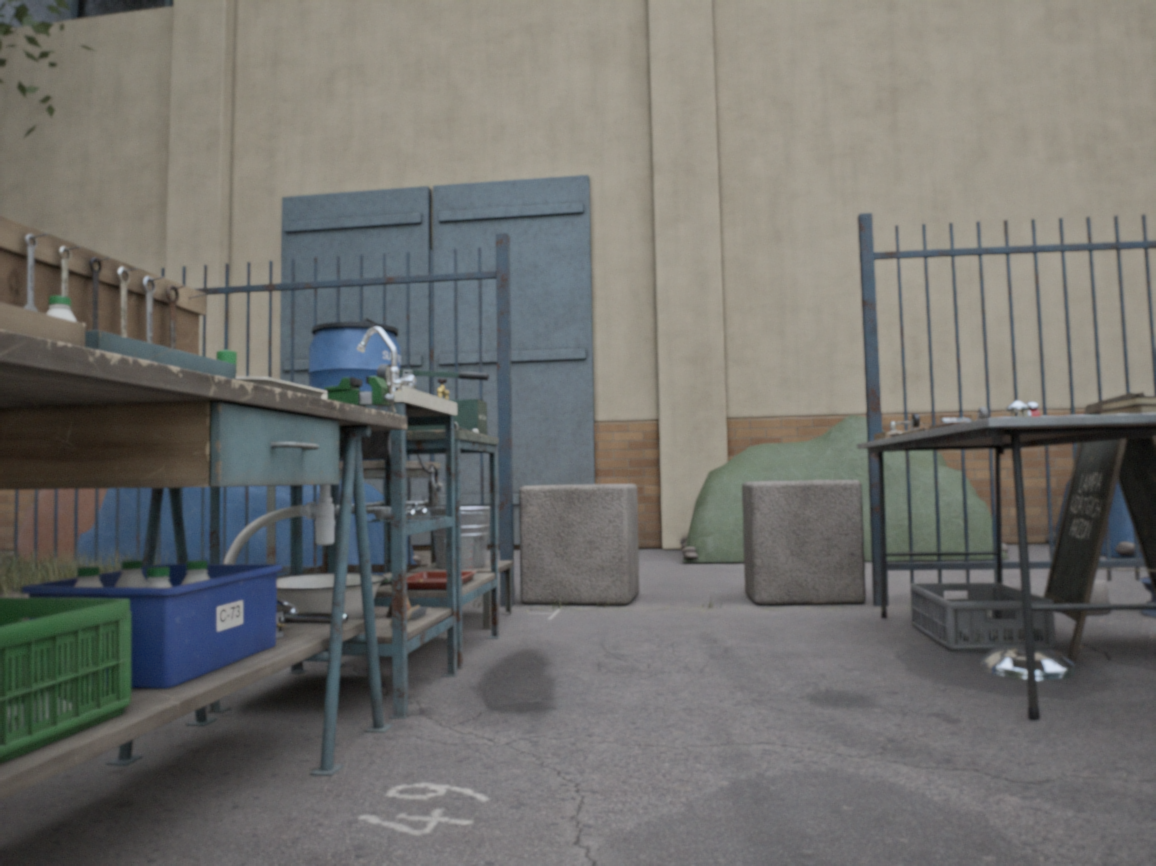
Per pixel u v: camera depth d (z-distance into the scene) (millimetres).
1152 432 2249
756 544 3867
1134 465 2772
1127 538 5370
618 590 3935
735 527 5815
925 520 5647
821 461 5931
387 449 2297
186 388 1188
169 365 1190
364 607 1980
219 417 1294
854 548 3827
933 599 2935
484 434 3218
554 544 4011
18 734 1014
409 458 4130
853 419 6027
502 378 4067
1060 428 2054
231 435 1326
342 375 3522
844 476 5853
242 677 1468
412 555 5507
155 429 1310
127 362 1061
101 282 1823
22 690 1024
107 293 1842
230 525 4794
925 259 3854
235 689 1443
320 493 2431
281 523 4763
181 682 1397
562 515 4011
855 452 5904
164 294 2037
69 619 1102
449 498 2642
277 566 1718
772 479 5932
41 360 914
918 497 5729
